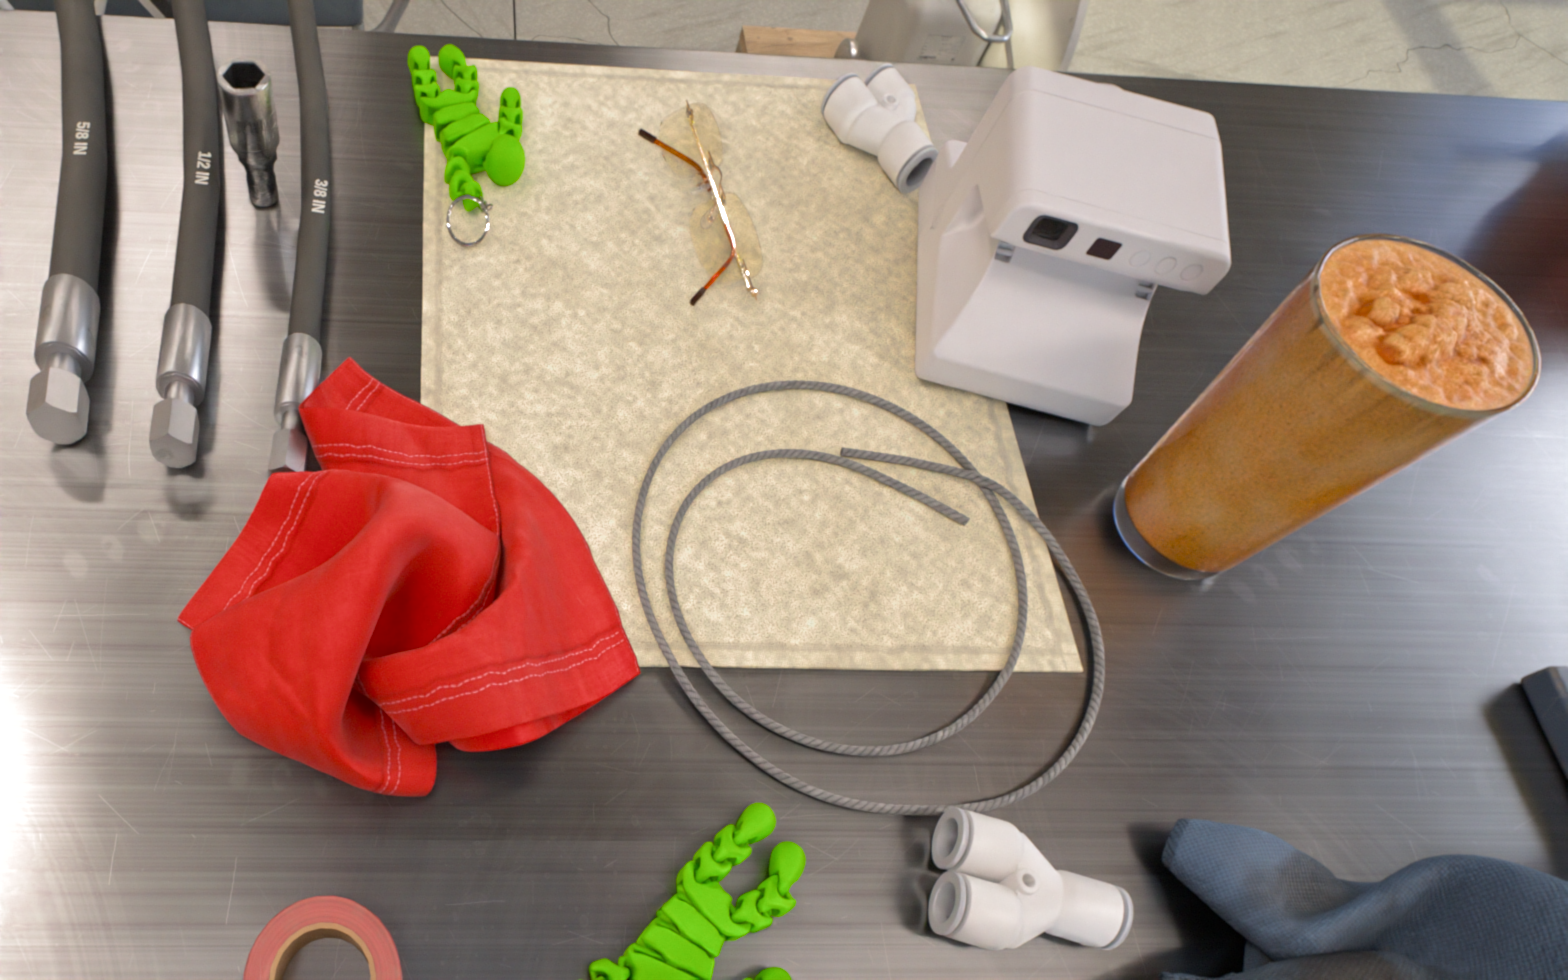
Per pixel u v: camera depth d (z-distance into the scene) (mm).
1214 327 519
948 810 384
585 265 502
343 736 371
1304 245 550
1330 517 473
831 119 545
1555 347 531
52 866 365
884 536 447
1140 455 480
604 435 459
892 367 489
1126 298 447
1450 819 413
